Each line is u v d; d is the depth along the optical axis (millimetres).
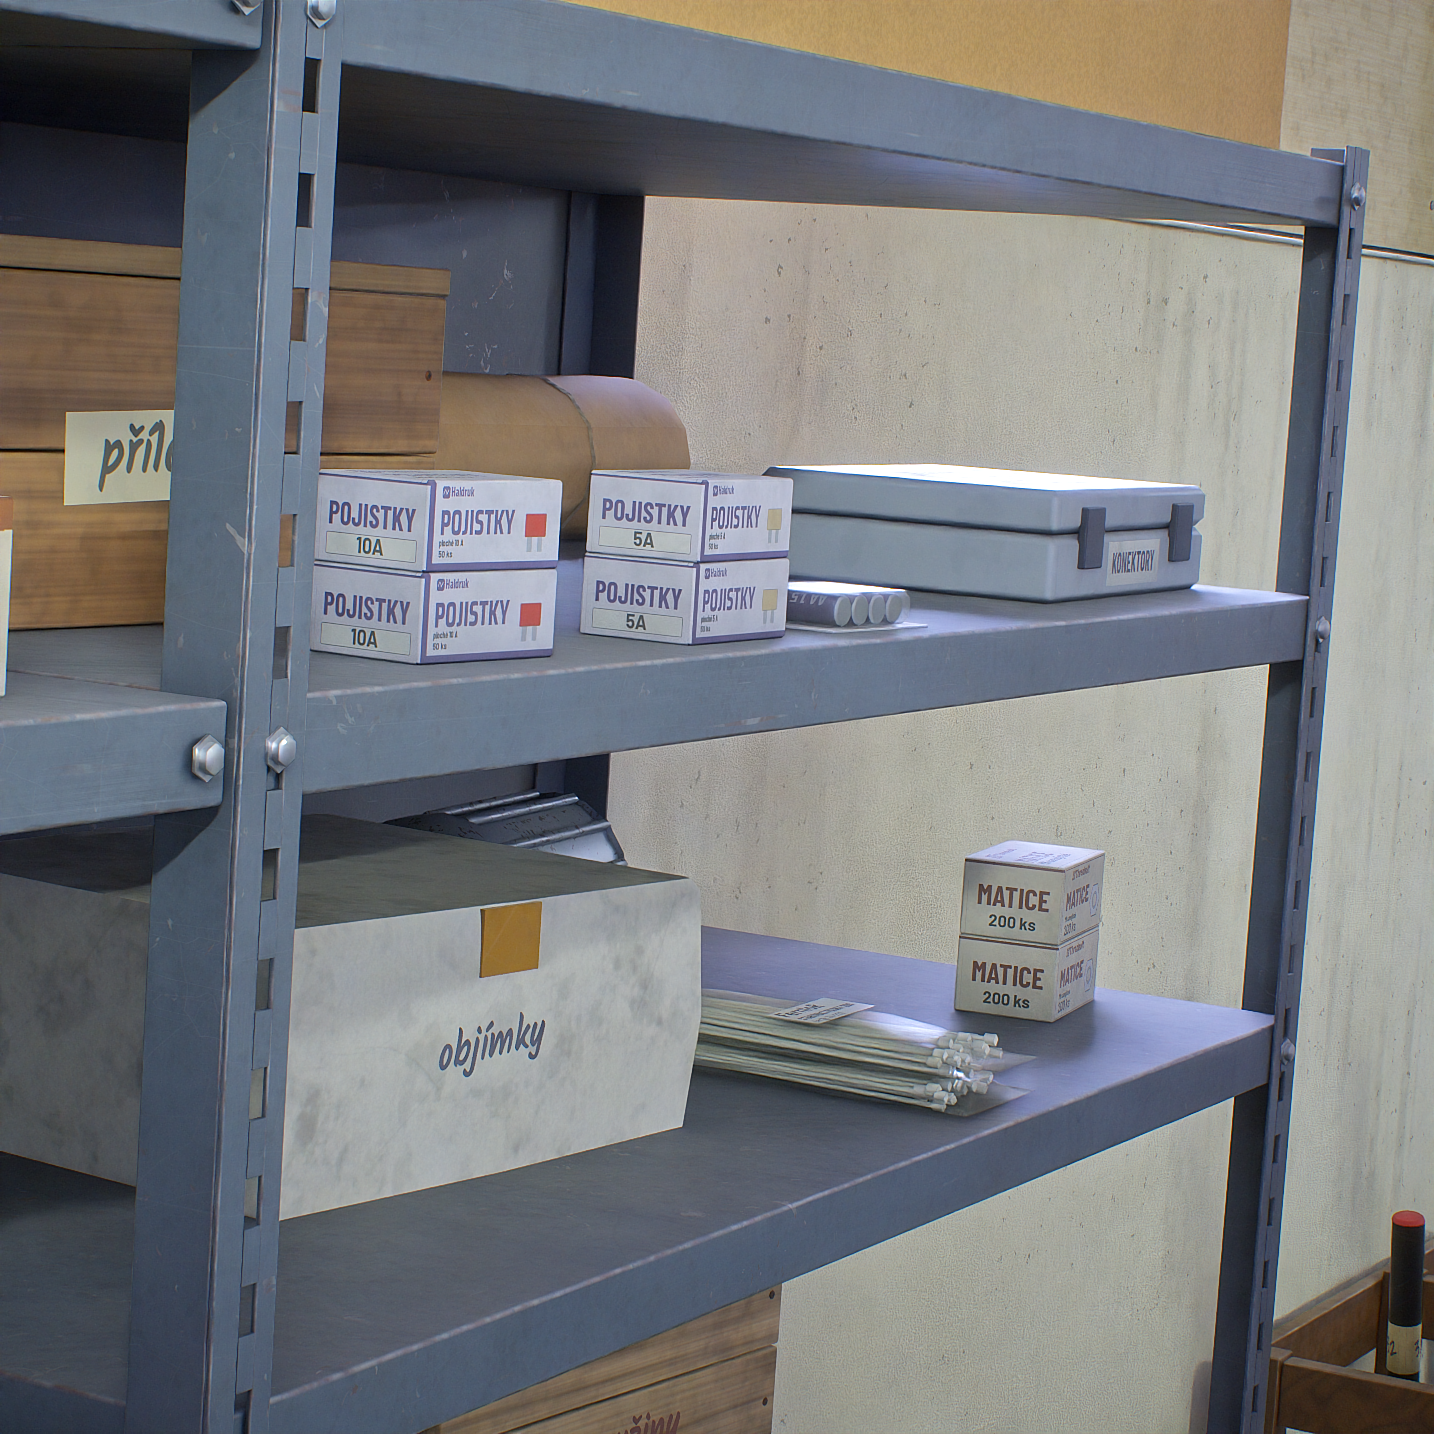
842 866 2845
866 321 2781
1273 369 3539
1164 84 1921
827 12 1582
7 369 1382
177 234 1993
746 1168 1682
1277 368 3548
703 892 2654
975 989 2108
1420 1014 4163
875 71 1571
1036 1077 1935
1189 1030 2098
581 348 2365
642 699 1455
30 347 1391
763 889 2735
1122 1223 3436
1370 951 3984
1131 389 3240
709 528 1534
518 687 1374
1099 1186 3376
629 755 2540
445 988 1596
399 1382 1353
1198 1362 3655
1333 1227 3976
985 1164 1797
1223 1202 3668
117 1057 1570
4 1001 1610
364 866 1713
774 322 2655
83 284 1411
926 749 2954
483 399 2039
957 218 2899
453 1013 1602
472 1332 1395
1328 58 4154
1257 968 2173
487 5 1306
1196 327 3357
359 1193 1569
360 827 1844
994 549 1930
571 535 2170
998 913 2100
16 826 1128
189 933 1236
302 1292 1422
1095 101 1844
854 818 2854
